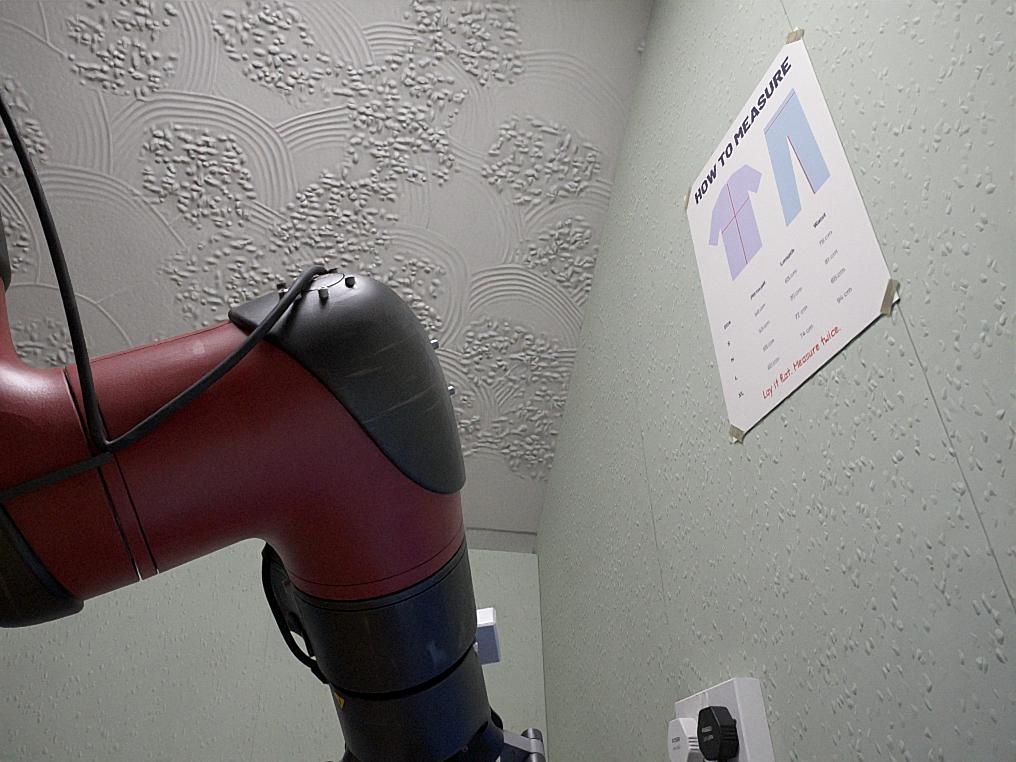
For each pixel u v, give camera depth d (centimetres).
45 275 133.8
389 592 32.4
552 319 154.7
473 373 154.5
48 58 125.0
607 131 146.4
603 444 137.4
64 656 130.9
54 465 24.9
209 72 130.1
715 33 115.5
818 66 89.1
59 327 136.5
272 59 131.4
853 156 81.0
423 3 133.8
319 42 132.3
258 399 27.8
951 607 62.1
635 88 144.5
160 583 141.2
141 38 126.8
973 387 62.7
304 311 29.6
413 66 136.3
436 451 31.9
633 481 123.3
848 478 75.5
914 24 74.7
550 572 155.8
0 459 24.4
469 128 141.2
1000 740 56.5
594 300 151.3
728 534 94.8
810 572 79.2
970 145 66.2
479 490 162.0
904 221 72.6
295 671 139.6
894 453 70.1
